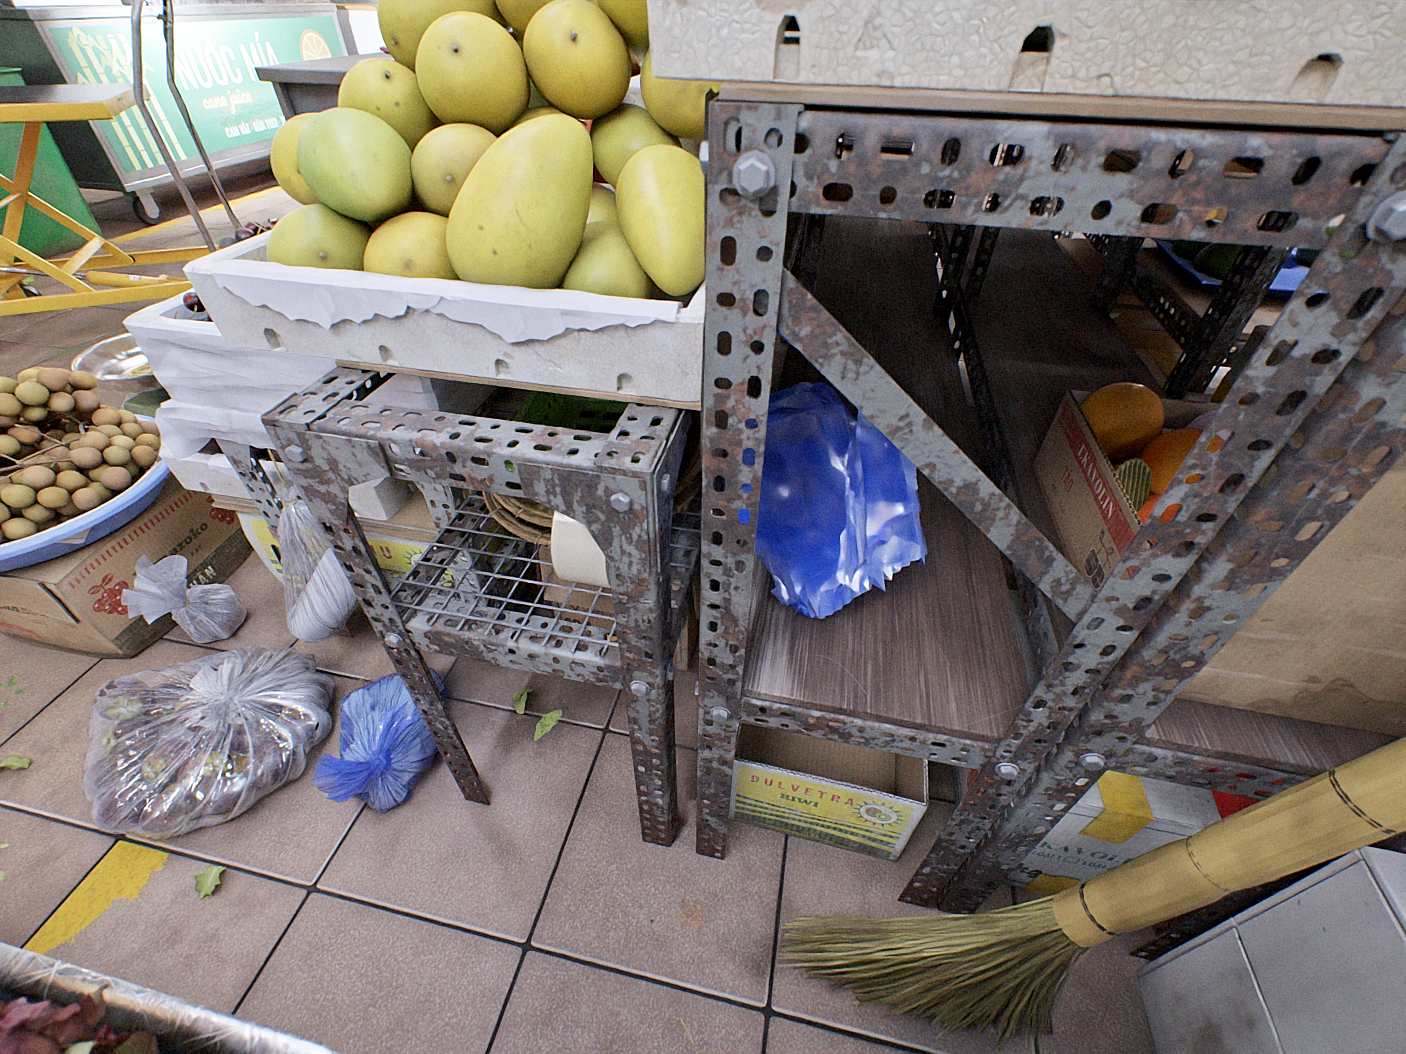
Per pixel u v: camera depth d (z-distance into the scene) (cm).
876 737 56.8
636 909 78.3
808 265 123.5
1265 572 36.6
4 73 233.8
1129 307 135.5
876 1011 70.8
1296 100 25.0
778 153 27.9
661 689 59.0
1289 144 24.2
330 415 47.0
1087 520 60.6
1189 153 147.5
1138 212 26.7
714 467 40.2
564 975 73.0
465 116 51.7
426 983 72.2
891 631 62.0
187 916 77.0
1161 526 36.1
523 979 72.6
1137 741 49.8
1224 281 88.7
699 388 46.9
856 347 33.5
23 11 232.2
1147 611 40.4
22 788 88.9
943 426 91.6
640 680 58.6
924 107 26.1
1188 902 42.8
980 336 106.4
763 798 80.2
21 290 211.5
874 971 64.9
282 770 86.6
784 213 29.5
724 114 27.4
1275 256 79.6
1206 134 24.7
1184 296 100.1
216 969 72.9
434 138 48.0
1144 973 72.4
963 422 92.5
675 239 45.9
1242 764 49.0
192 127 204.4
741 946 75.4
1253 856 39.0
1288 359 29.0
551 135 44.0
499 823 86.1
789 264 144.0
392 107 52.9
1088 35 24.7
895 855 81.3
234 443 82.4
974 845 65.7
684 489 69.8
